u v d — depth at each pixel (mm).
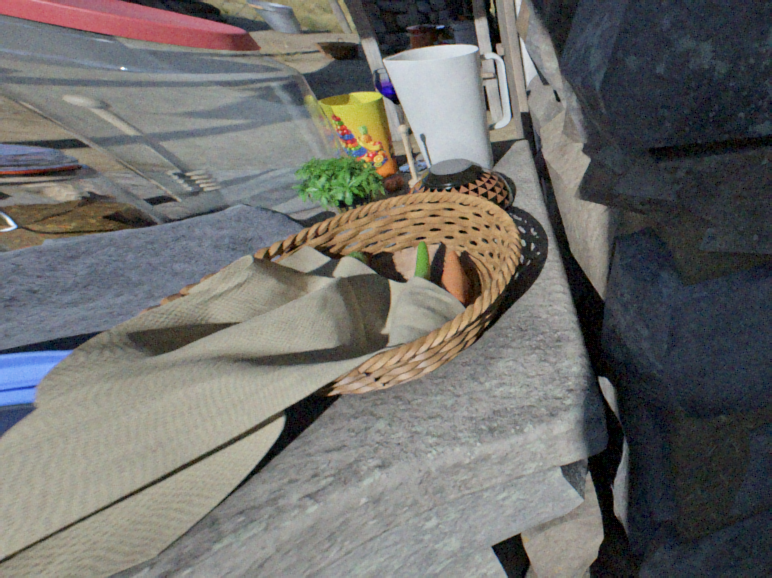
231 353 334
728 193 307
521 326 444
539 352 415
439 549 391
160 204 640
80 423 310
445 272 466
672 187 286
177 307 369
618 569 735
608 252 509
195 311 373
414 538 378
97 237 490
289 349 344
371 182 583
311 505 306
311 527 305
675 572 532
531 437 348
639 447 545
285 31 5233
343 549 324
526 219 619
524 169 760
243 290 382
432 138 675
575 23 280
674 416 447
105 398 316
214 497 318
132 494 319
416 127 671
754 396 412
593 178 354
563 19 378
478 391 375
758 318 365
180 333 366
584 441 371
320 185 547
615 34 230
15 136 2196
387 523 329
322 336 358
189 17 603
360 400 363
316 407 360
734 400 410
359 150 686
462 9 3897
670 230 330
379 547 369
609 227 513
